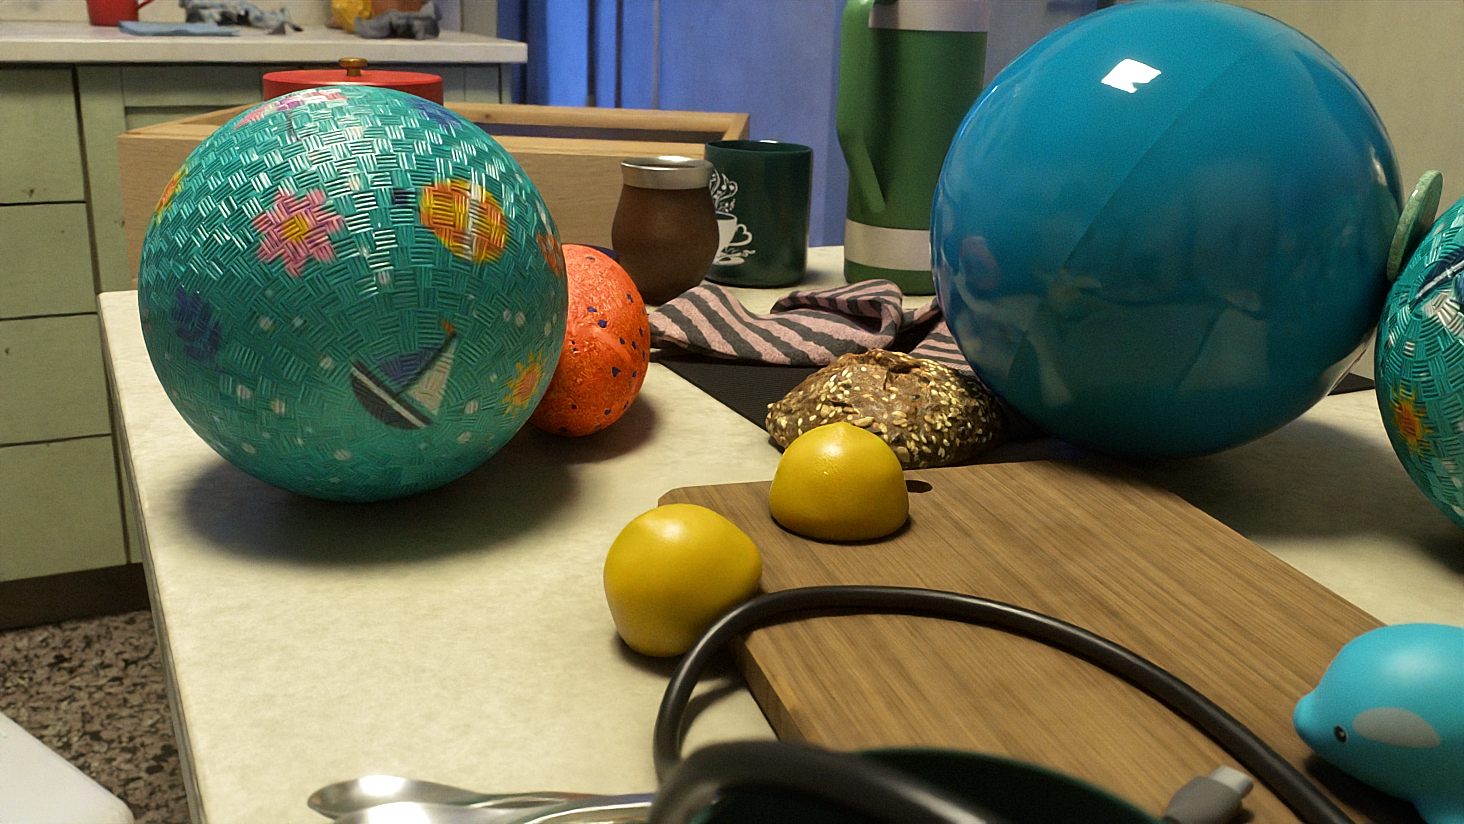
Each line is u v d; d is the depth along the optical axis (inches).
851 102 37.39
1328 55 23.10
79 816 54.12
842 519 20.00
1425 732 13.18
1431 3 79.88
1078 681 16.35
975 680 16.29
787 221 39.55
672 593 17.31
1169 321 21.89
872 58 38.39
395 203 19.93
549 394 24.85
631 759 15.67
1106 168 21.81
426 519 22.33
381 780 14.02
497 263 20.79
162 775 67.00
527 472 24.60
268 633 18.32
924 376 25.62
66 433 77.10
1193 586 19.10
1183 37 22.36
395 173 20.13
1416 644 13.67
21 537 77.60
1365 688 13.63
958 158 24.49
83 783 56.34
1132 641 17.41
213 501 22.76
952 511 21.54
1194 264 21.48
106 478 78.79
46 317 75.03
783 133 140.35
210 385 20.25
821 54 131.83
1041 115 22.78
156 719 71.95
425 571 20.39
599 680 17.41
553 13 198.68
